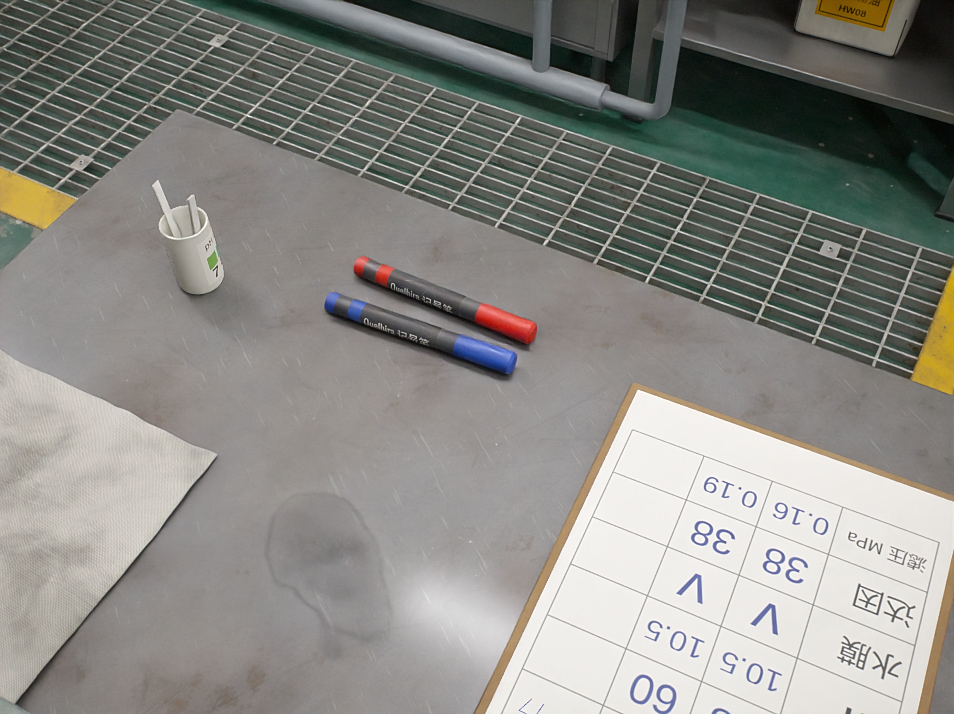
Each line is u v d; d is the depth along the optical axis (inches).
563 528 26.11
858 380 28.84
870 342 71.27
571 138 85.24
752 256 76.27
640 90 84.33
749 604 24.76
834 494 26.50
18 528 26.44
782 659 23.94
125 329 30.45
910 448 27.48
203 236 29.75
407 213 33.12
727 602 24.80
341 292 31.16
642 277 75.64
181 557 25.97
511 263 31.73
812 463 27.06
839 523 26.01
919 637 24.21
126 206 33.54
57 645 24.53
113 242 32.58
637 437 27.64
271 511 26.70
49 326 30.57
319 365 29.51
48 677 24.21
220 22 96.08
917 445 27.53
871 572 25.20
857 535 25.80
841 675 23.70
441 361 29.51
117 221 33.14
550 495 26.82
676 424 27.87
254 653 24.44
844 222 78.14
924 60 76.84
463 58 86.96
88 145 85.01
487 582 25.40
